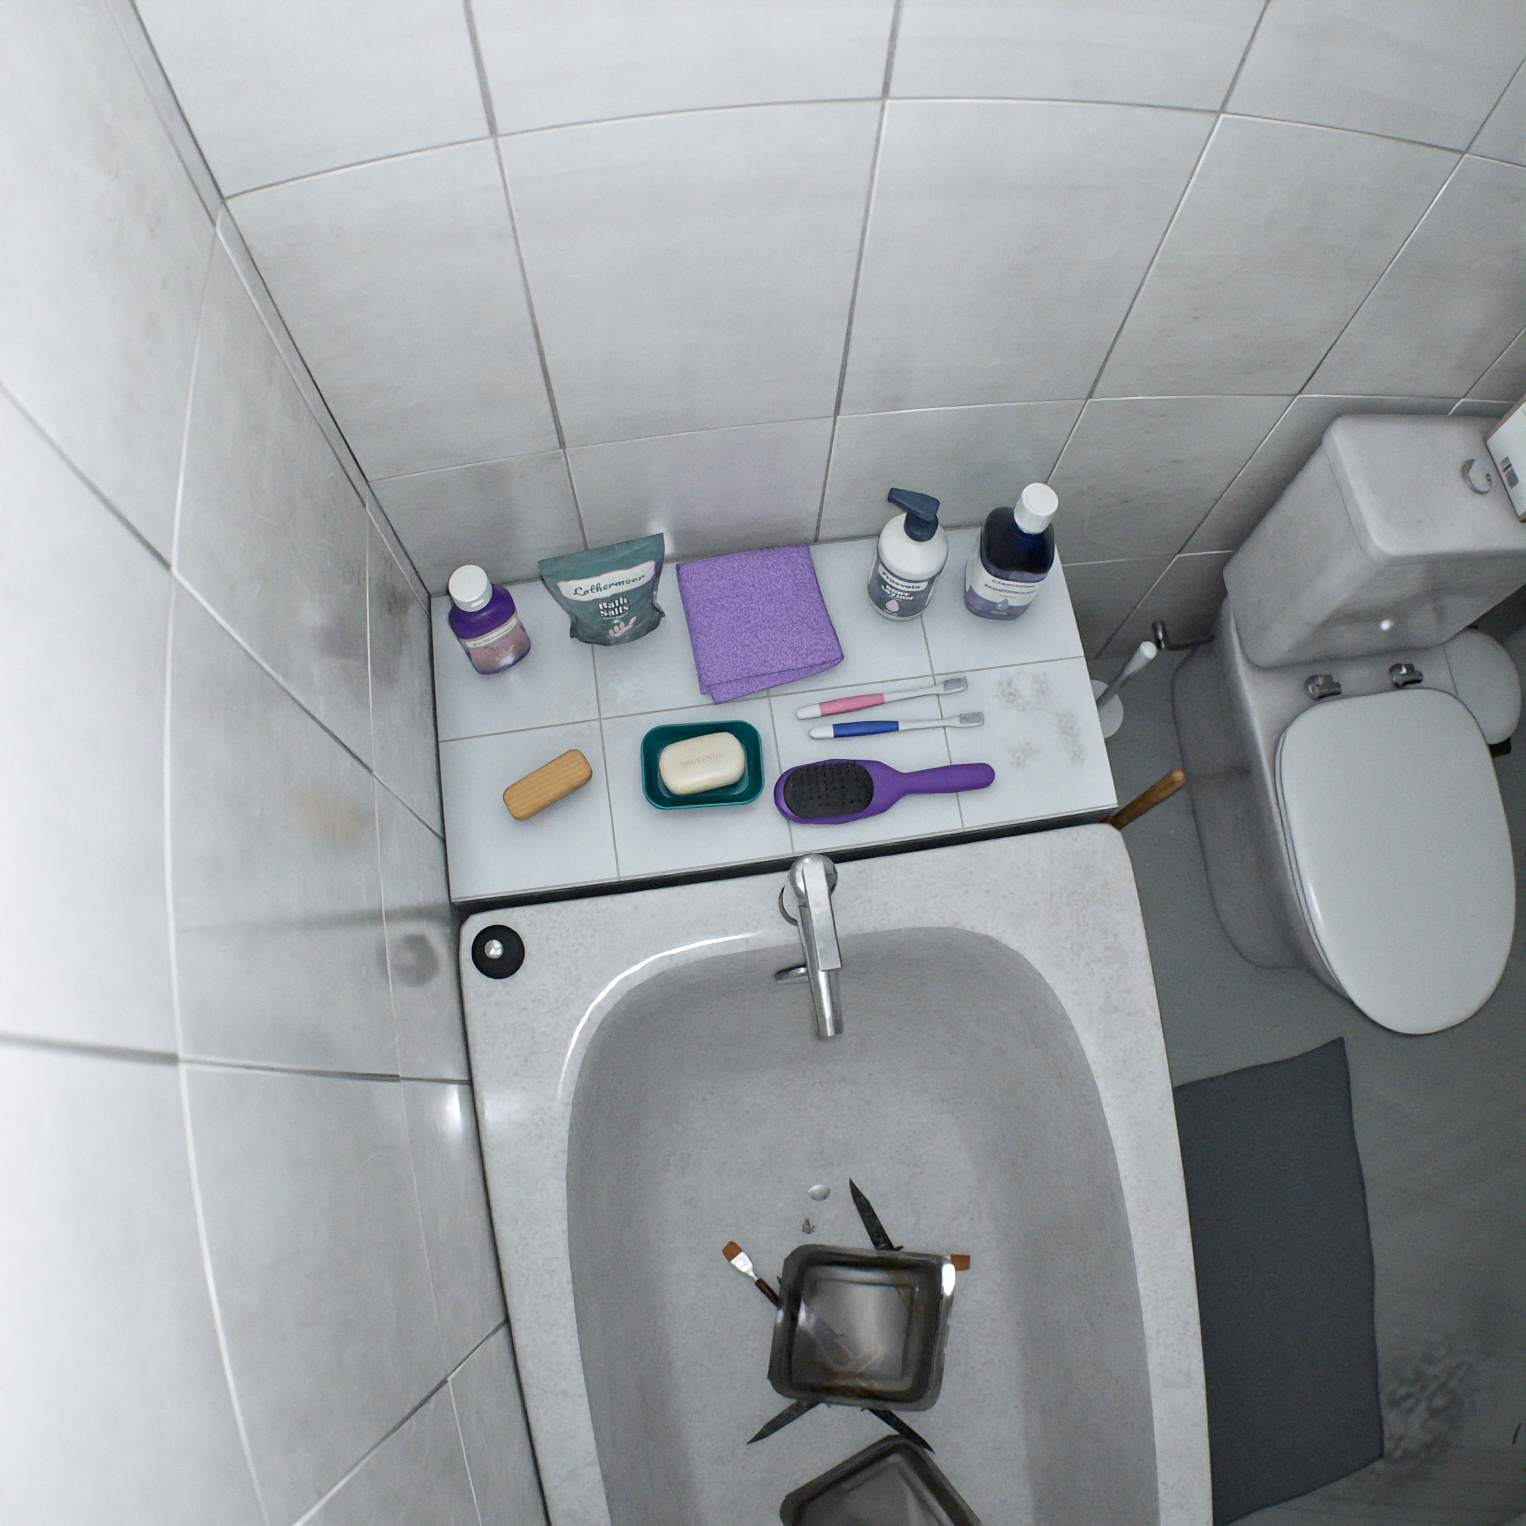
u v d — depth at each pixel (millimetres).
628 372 927
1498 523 1053
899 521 1147
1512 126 643
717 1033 1422
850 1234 1476
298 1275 565
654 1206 1460
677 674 1242
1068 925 1174
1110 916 1177
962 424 1082
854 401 1021
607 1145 1306
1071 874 1189
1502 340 964
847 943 1184
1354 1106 1644
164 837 511
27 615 392
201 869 552
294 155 611
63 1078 372
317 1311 578
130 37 456
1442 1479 1435
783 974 1233
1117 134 697
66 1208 348
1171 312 920
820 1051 1496
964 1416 1399
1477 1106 1639
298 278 728
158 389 537
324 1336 577
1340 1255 1564
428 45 552
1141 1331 1063
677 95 632
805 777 1190
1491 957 1258
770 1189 1490
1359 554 1083
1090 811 1210
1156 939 1721
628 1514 1069
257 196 637
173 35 484
